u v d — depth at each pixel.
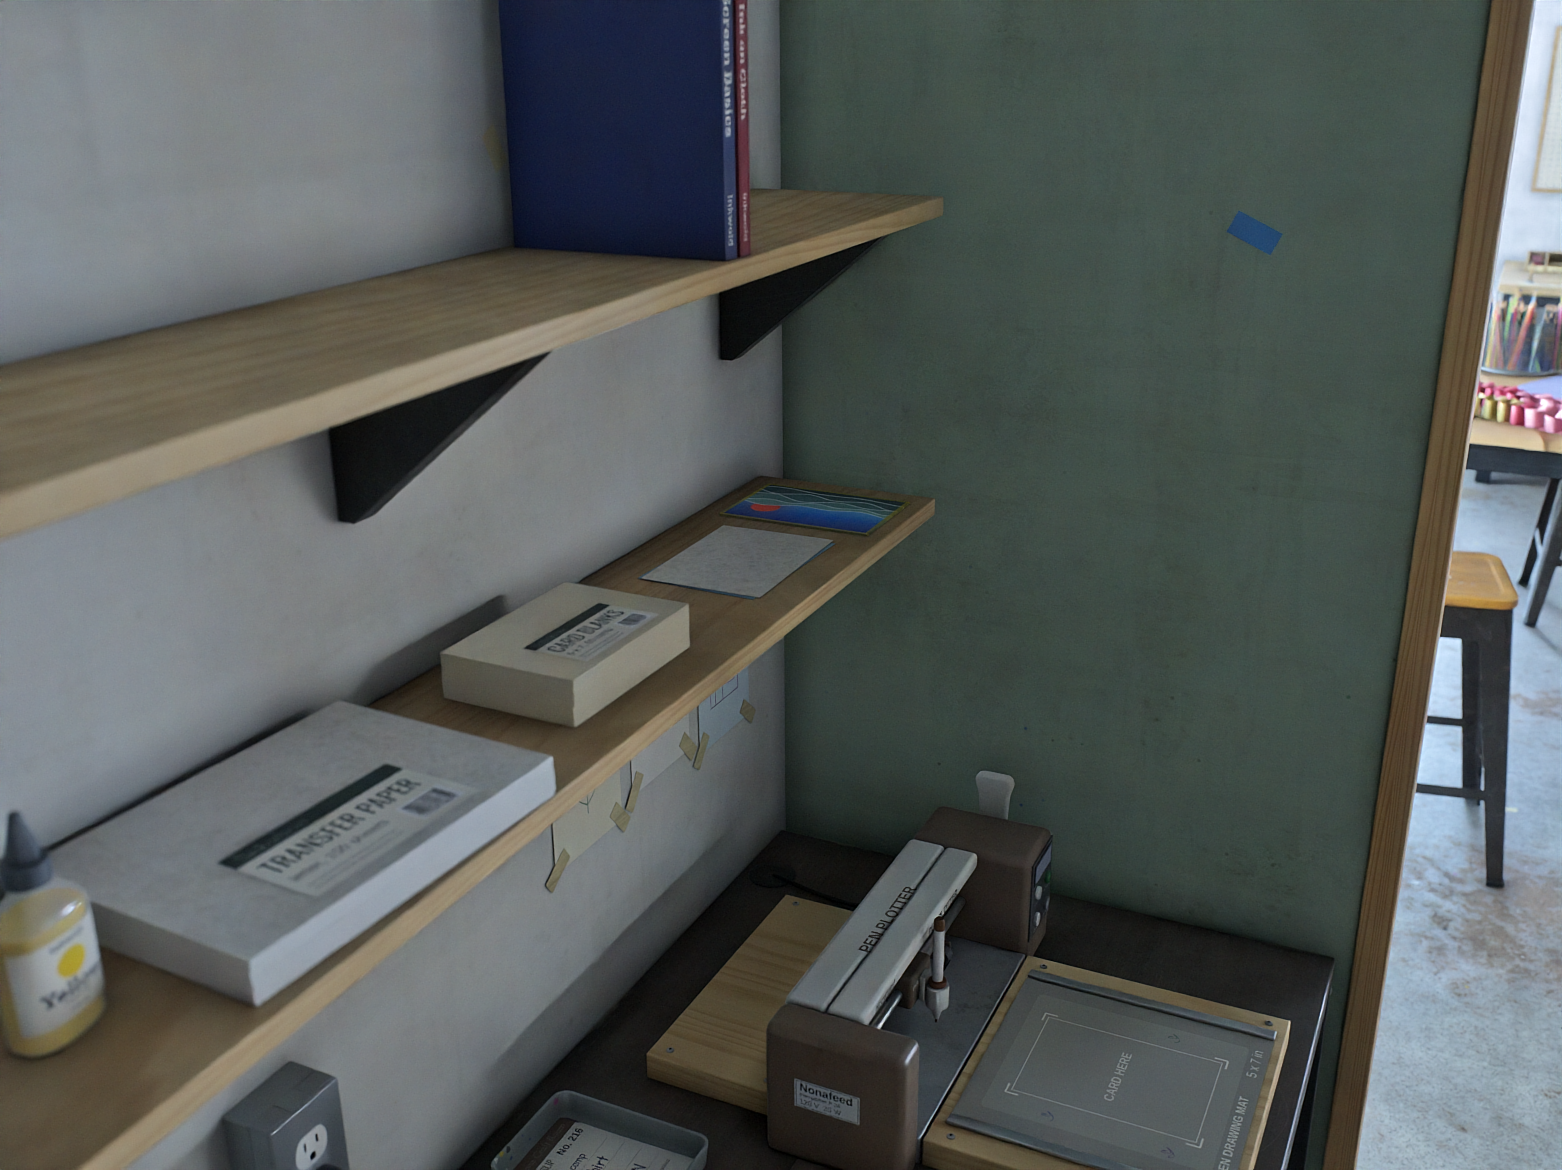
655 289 1.104
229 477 1.058
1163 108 1.555
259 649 1.109
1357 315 1.538
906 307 1.744
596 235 1.253
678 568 1.512
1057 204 1.633
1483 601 3.216
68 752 0.968
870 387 1.796
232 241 1.029
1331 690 1.673
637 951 1.717
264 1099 1.161
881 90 1.676
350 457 1.136
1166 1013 1.607
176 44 0.963
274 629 1.120
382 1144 1.333
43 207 0.894
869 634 1.904
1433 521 1.563
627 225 1.238
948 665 1.870
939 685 1.884
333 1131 1.190
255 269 1.051
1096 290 1.644
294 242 1.081
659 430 1.589
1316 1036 1.622
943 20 1.622
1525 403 3.556
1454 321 1.495
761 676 1.912
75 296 0.923
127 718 1.007
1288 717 1.704
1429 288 1.501
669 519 1.637
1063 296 1.662
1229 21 1.502
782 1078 1.422
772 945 1.730
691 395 1.641
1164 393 1.648
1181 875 1.825
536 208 1.270
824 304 1.787
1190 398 1.638
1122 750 1.805
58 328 0.916
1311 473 1.608
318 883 0.917
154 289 0.976
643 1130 1.469
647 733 1.191
